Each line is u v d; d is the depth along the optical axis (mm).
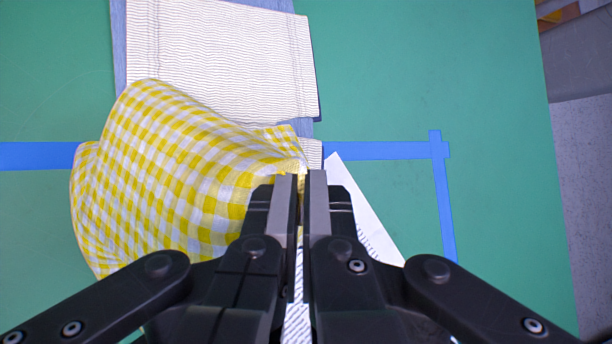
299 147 340
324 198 98
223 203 124
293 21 364
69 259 270
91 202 226
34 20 275
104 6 298
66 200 273
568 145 2058
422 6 462
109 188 211
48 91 275
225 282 69
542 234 524
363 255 75
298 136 358
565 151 2039
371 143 404
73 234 273
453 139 463
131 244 190
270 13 354
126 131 208
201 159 144
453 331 62
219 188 125
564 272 539
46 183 269
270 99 344
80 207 237
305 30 369
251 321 54
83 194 236
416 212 423
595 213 2113
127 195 193
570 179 2034
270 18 353
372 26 422
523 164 521
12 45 268
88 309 63
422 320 68
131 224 187
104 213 214
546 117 557
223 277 70
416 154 432
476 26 505
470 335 60
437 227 436
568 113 2091
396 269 79
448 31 479
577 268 1980
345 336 52
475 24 504
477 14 509
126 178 196
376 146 407
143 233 175
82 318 61
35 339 57
